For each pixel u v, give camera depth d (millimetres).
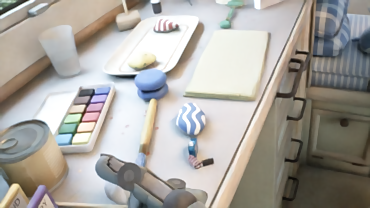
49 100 613
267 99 525
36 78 699
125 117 539
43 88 658
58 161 432
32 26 658
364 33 1198
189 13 866
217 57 631
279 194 989
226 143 457
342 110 1214
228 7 862
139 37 775
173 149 463
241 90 533
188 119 473
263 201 892
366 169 1319
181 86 588
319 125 1305
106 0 846
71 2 741
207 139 469
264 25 743
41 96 634
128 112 549
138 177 232
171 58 669
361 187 1306
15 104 625
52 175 423
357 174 1353
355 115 1201
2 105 630
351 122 1234
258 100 524
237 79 561
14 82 655
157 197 222
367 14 1614
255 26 745
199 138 473
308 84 1193
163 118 522
